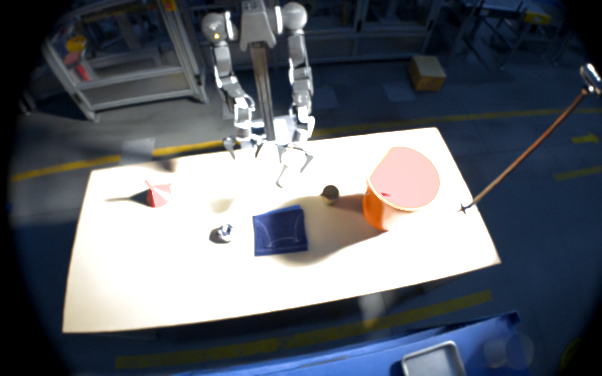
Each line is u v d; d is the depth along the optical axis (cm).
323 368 69.1
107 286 93.0
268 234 105.5
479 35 325.3
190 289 94.7
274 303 93.8
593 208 201.1
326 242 105.7
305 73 106.7
